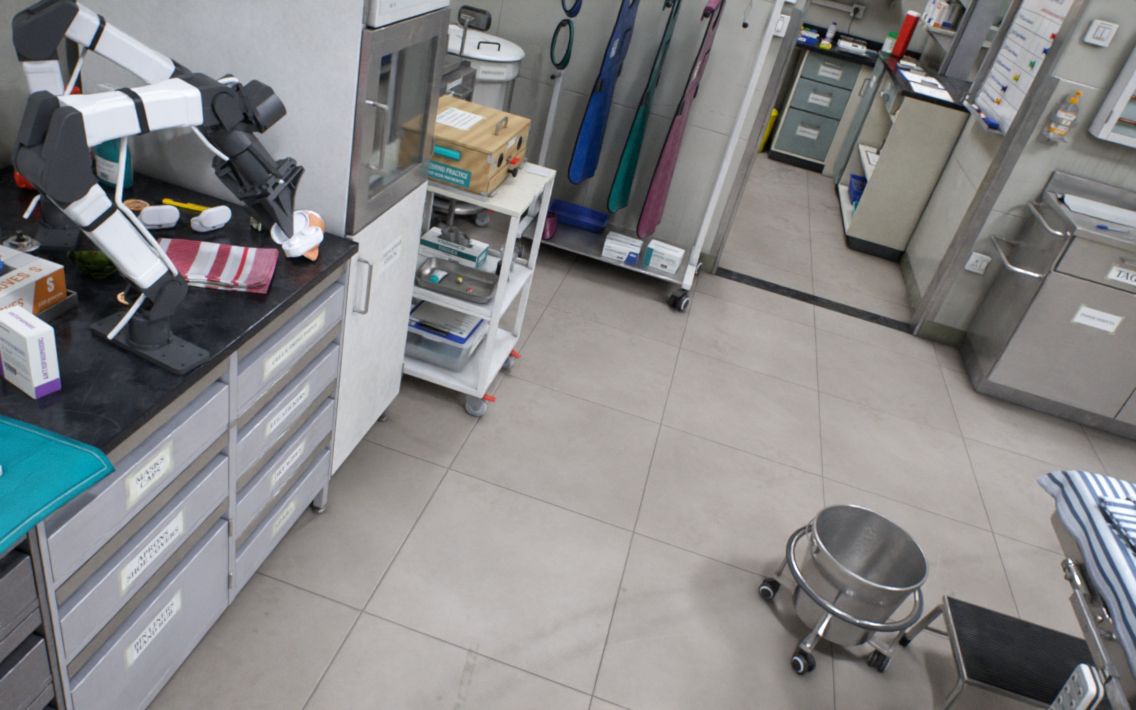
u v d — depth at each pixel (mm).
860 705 2108
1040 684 1986
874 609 2050
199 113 1223
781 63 3673
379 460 2510
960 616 2130
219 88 1230
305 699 1807
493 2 3865
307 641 1930
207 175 1887
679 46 3749
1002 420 3549
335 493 2354
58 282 1386
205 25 1716
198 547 1626
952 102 4472
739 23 3642
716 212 4066
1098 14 3297
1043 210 3588
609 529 2465
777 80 3710
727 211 4048
